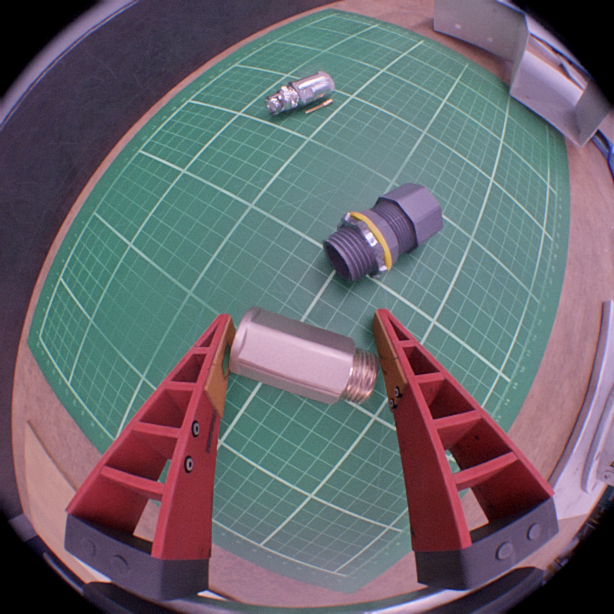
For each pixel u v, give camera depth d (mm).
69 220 127
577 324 107
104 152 125
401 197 89
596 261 111
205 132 124
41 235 110
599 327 105
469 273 110
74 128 87
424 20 150
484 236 112
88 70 62
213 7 86
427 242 113
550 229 111
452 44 141
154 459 61
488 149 118
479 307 108
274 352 85
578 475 80
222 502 102
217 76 131
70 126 83
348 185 117
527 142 120
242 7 103
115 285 116
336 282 112
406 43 134
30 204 88
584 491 72
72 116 79
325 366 84
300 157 119
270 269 113
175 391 67
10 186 63
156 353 111
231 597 93
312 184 117
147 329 112
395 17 149
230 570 98
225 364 86
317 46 133
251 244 115
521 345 105
